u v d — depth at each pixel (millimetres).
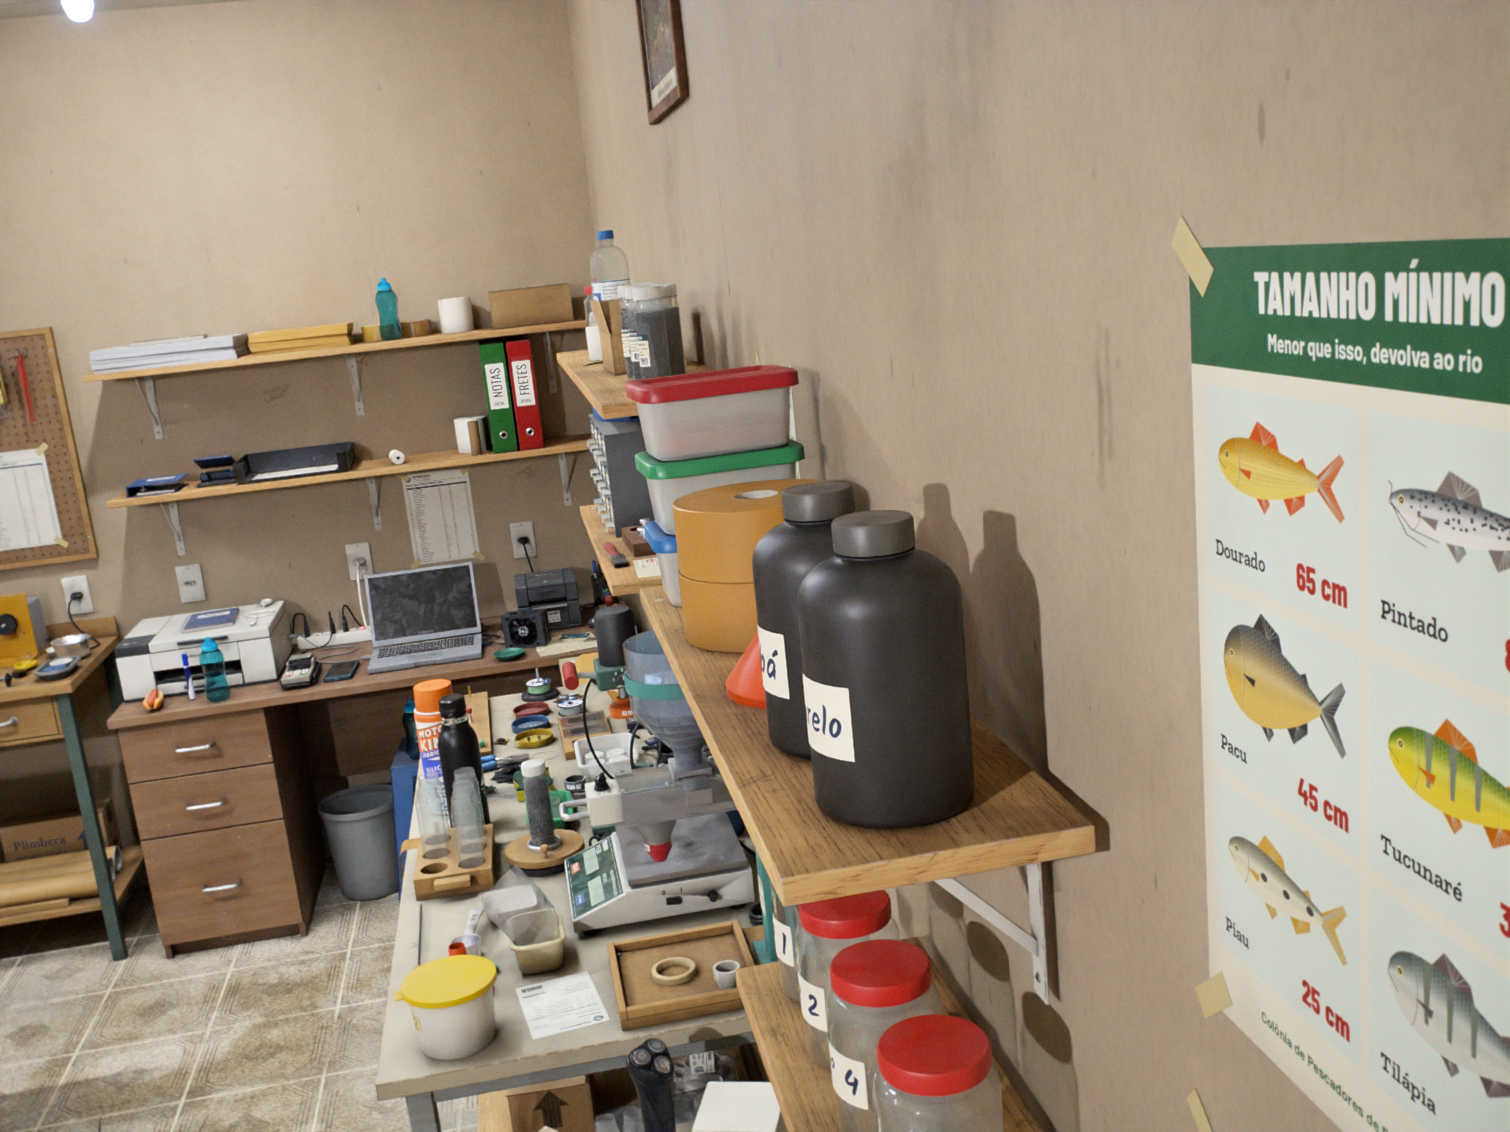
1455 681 555
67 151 4195
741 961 2004
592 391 2171
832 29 1337
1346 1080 677
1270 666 694
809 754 1071
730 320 2138
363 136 4327
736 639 1378
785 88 1565
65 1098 3470
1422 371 549
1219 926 788
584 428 4623
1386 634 596
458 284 4464
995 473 1055
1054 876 1047
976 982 1294
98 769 4577
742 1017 1889
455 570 4408
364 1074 3440
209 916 4127
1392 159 551
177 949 4170
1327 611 638
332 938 4176
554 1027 1910
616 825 2357
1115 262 805
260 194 4311
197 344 4123
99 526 4426
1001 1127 1119
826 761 946
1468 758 554
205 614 4326
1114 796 913
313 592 4580
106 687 4446
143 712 3991
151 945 4252
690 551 1387
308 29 4240
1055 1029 1092
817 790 967
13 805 4554
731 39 1831
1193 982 833
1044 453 952
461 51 4326
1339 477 614
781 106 1596
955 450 1142
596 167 4076
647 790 1889
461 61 4332
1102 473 863
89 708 4253
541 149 4424
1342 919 661
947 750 930
